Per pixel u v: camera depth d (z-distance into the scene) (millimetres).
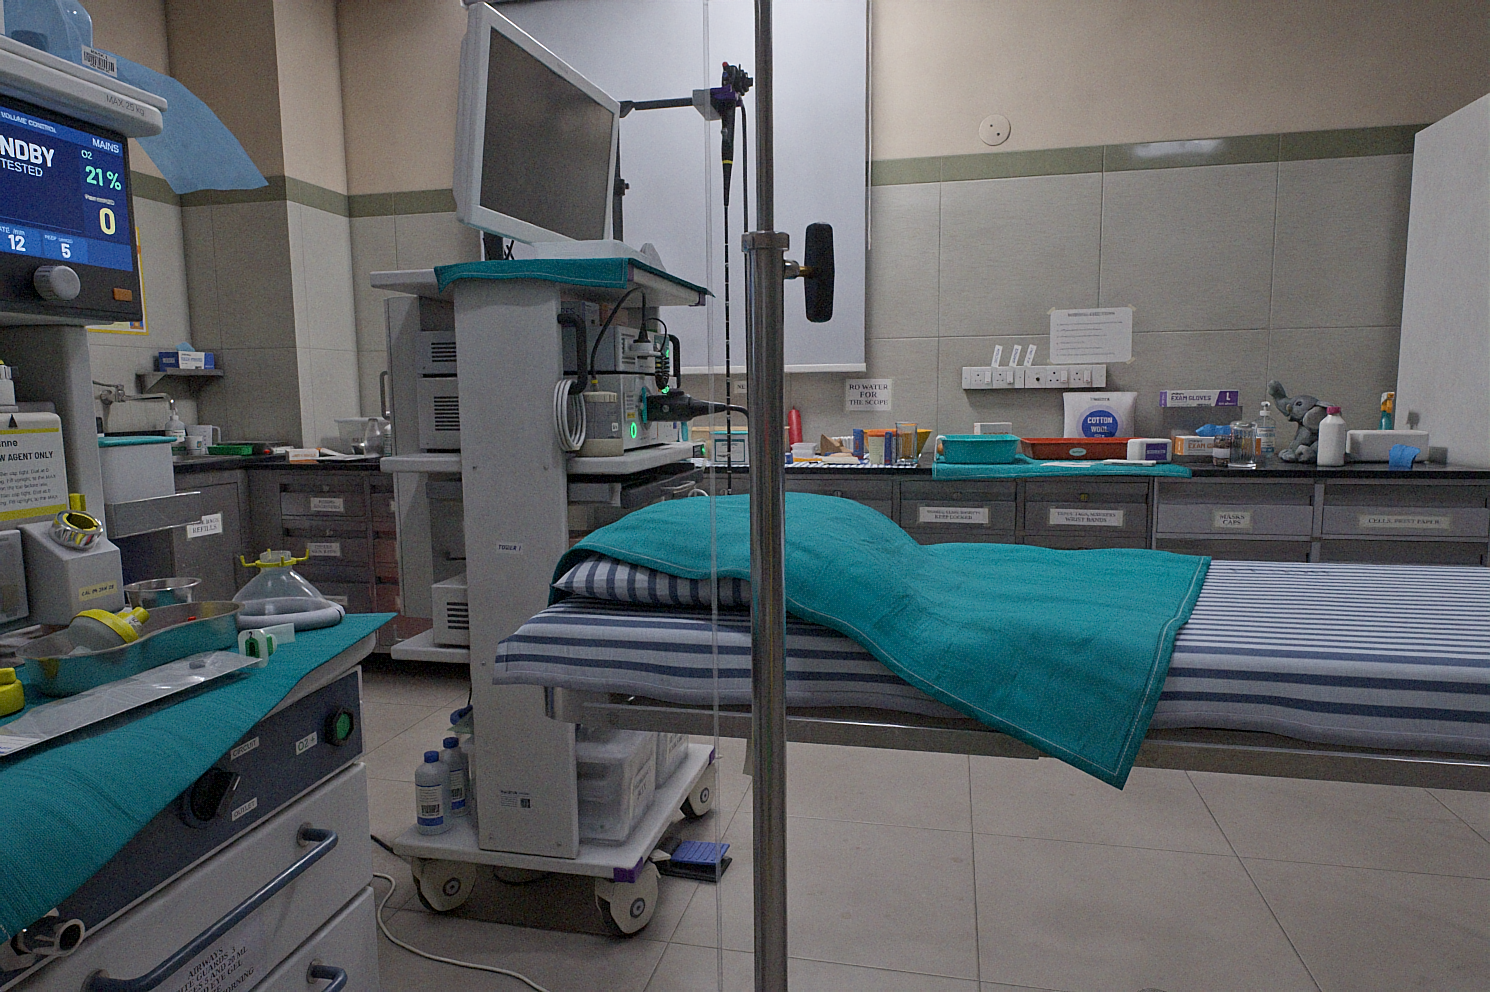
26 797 562
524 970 1775
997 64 3567
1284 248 3419
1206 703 893
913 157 3675
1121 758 873
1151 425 3592
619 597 1062
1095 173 3531
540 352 1710
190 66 3879
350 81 4168
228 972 782
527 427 1733
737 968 1774
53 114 885
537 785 1817
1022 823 2354
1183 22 3411
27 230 859
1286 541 2841
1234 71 3393
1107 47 3476
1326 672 871
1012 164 3592
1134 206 3514
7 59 798
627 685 1025
